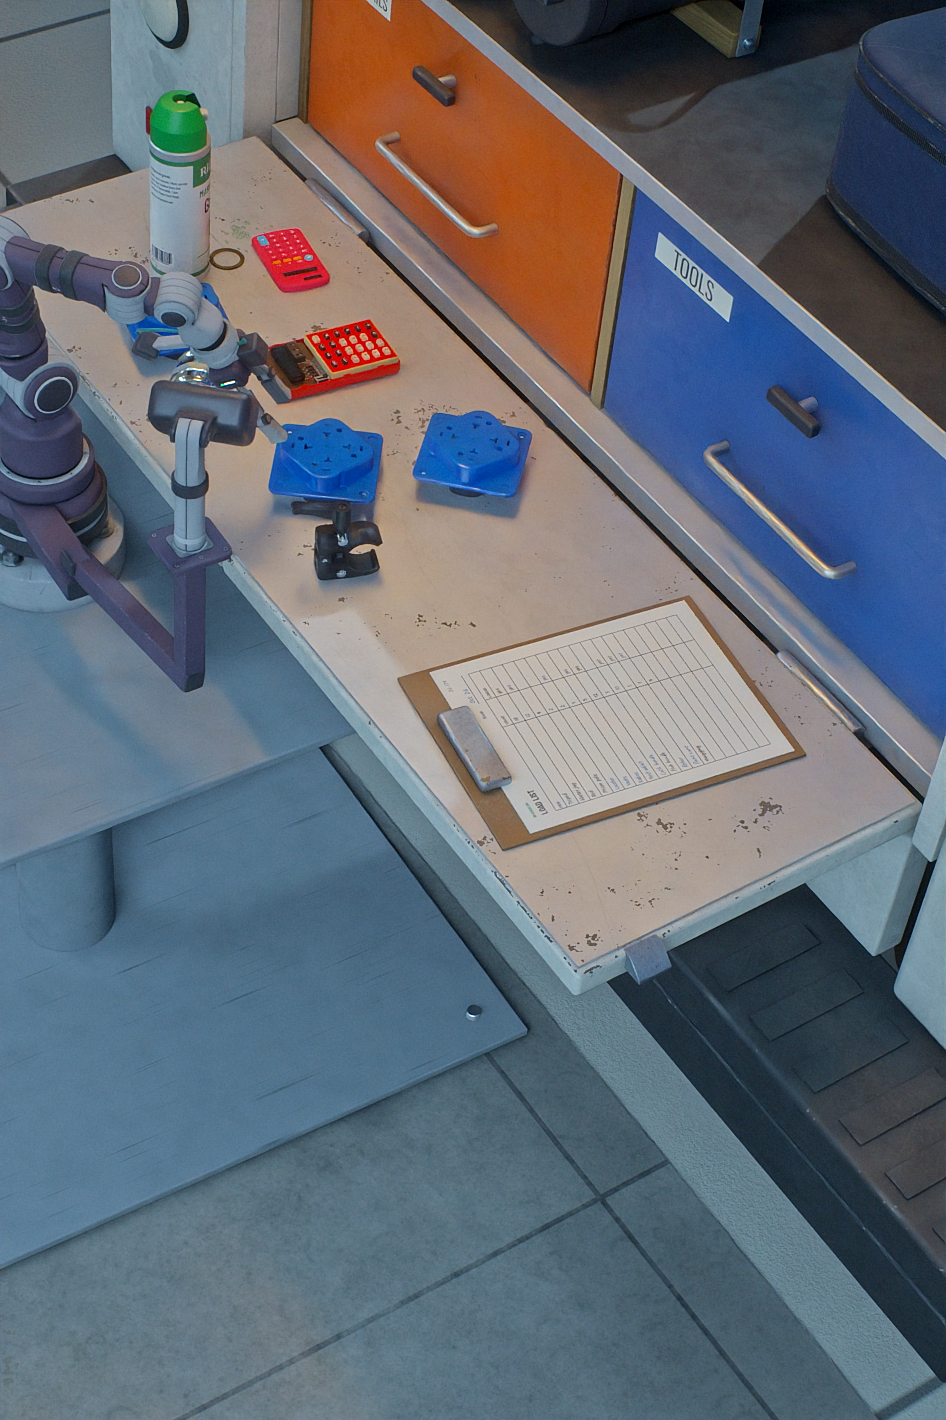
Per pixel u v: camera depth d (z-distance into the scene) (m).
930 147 2.201
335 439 2.522
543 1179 2.937
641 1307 2.828
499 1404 2.732
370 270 2.800
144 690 2.565
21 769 2.479
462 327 2.774
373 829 3.273
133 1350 2.745
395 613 2.425
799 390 2.339
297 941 3.138
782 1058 2.390
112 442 2.825
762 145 2.459
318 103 2.943
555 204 2.582
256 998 3.073
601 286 2.565
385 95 2.799
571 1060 3.058
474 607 2.439
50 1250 2.824
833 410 2.305
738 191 2.400
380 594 2.442
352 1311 2.799
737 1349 2.799
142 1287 2.800
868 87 2.255
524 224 2.649
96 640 2.609
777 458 2.411
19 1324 2.757
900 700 2.393
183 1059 3.002
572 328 2.644
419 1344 2.776
